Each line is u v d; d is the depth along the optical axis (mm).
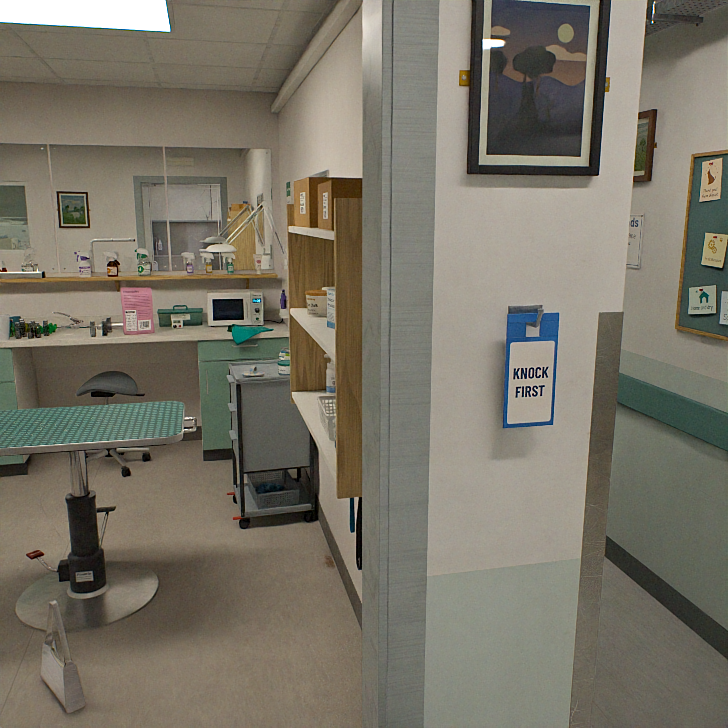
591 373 1191
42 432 2809
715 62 2579
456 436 1158
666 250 2900
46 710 2381
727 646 2650
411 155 1038
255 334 4575
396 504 1151
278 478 4135
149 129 4733
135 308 4474
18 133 4562
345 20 2556
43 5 2715
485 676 1271
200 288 5025
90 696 2450
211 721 2330
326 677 2552
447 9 1013
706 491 2732
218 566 3358
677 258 2835
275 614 2954
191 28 3200
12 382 4341
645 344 3068
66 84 4558
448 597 1219
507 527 1216
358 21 2427
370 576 1238
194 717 2348
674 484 2920
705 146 2650
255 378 3588
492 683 1278
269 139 4921
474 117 1038
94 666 2613
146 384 5079
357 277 1715
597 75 1070
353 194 1805
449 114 1045
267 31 3251
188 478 4480
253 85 4595
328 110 3048
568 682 1317
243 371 3811
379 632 1197
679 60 2769
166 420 2975
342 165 2809
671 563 2963
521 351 1115
